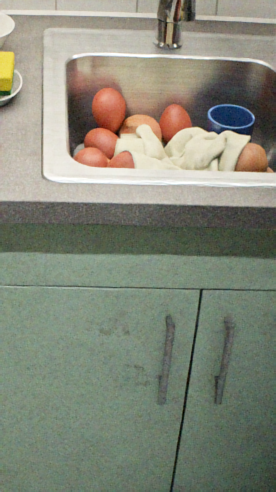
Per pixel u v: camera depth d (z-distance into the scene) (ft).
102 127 6.206
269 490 6.452
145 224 5.081
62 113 5.613
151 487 6.457
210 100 6.272
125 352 5.772
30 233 5.303
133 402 6.005
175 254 5.349
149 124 6.166
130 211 5.038
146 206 5.016
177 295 5.513
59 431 6.171
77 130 6.379
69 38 6.281
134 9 6.520
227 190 5.088
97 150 5.670
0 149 5.362
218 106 6.157
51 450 6.275
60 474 6.405
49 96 5.740
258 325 5.620
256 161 5.562
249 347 5.720
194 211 5.022
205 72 6.170
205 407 6.014
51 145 5.369
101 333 5.693
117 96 6.149
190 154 5.752
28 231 5.296
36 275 5.465
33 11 6.554
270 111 6.111
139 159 5.563
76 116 6.325
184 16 5.344
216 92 6.240
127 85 6.243
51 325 5.670
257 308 5.548
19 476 6.429
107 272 5.437
